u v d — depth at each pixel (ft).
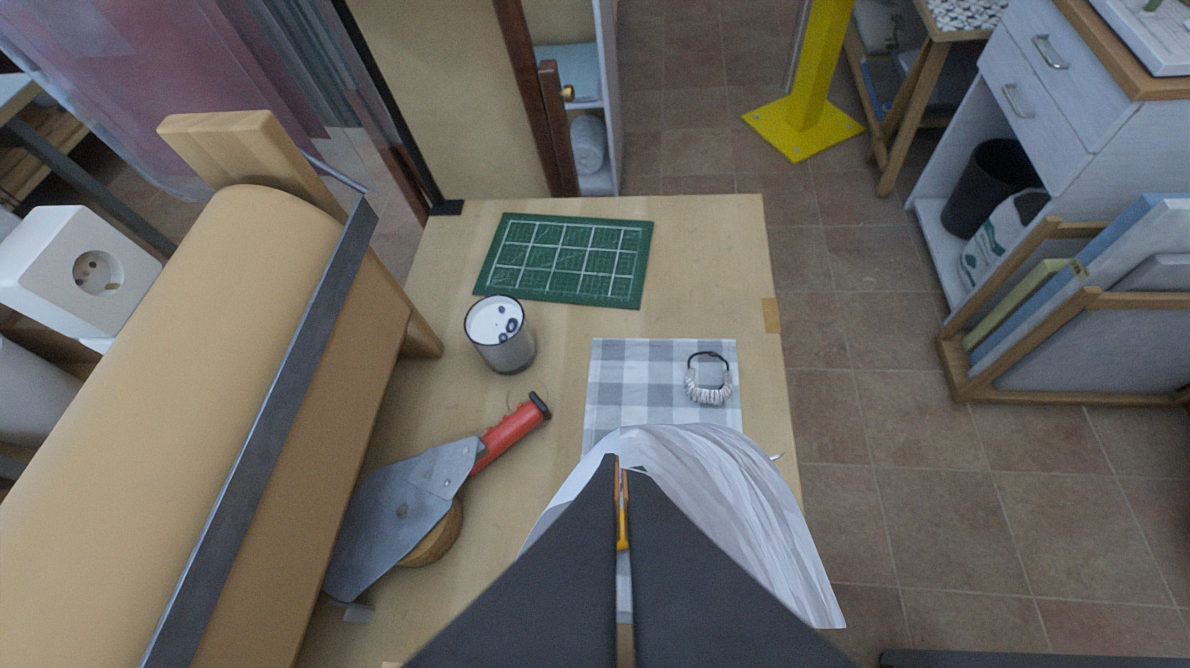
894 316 5.465
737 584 0.284
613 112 6.081
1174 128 3.246
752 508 0.719
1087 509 4.286
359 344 1.633
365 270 1.668
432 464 1.945
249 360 1.255
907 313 5.469
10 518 0.970
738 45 8.552
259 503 1.242
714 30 8.879
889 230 6.102
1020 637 3.868
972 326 5.283
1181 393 4.478
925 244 5.936
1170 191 3.660
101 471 1.025
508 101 3.226
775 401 2.144
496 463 2.124
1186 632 3.785
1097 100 3.385
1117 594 3.951
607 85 5.455
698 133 7.433
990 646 3.857
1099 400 4.636
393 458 2.184
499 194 4.051
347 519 1.874
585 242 2.729
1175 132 3.269
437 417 2.268
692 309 2.438
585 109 7.043
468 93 3.191
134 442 1.068
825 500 4.536
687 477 0.534
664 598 0.273
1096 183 3.648
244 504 1.174
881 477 4.593
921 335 5.311
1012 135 5.263
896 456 4.678
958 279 5.394
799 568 0.793
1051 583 4.032
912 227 6.090
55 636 0.902
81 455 1.032
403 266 6.610
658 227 2.747
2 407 4.436
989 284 4.362
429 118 3.393
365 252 1.669
